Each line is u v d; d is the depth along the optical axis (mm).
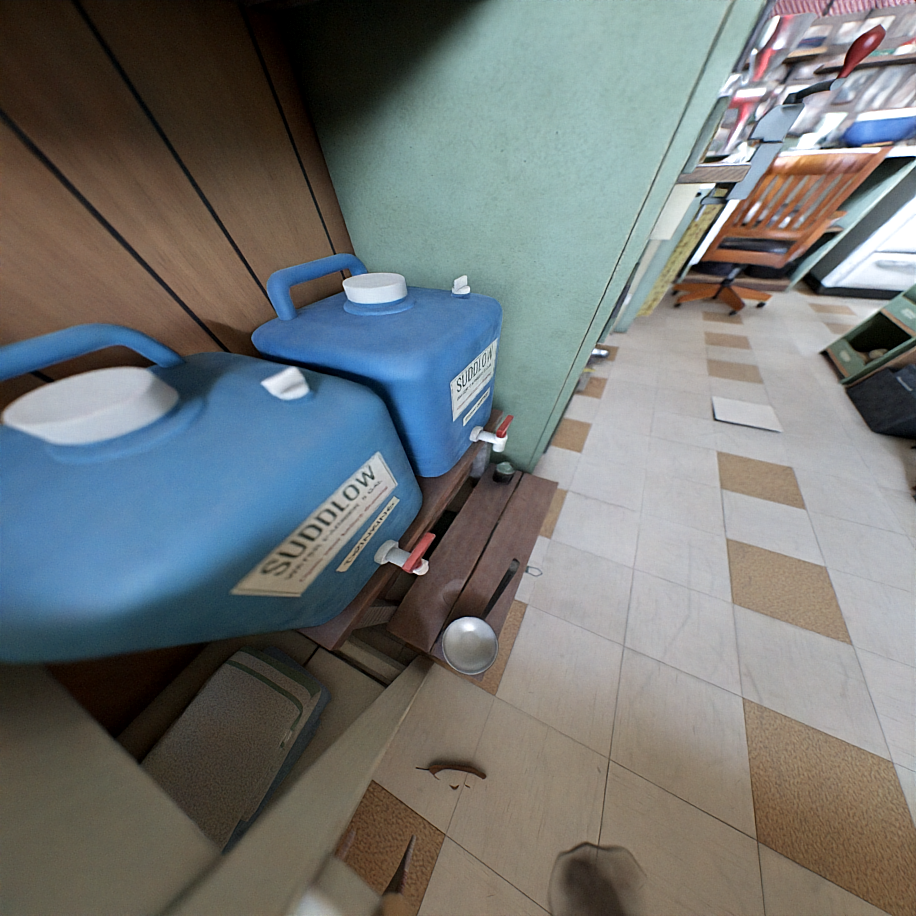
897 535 803
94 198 231
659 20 204
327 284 446
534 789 499
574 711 568
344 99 307
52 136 205
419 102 286
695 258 811
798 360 1496
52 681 179
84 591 121
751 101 905
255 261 348
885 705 559
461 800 493
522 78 249
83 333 200
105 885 107
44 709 160
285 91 305
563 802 488
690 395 1309
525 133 276
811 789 489
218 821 338
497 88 259
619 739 539
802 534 815
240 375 235
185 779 362
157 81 234
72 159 216
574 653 635
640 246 314
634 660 623
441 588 603
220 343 353
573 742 538
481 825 474
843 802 478
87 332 201
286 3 245
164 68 234
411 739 548
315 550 224
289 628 265
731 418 1169
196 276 306
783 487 932
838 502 885
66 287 238
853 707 559
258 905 115
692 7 196
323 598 274
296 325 315
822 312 1932
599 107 246
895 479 939
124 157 235
